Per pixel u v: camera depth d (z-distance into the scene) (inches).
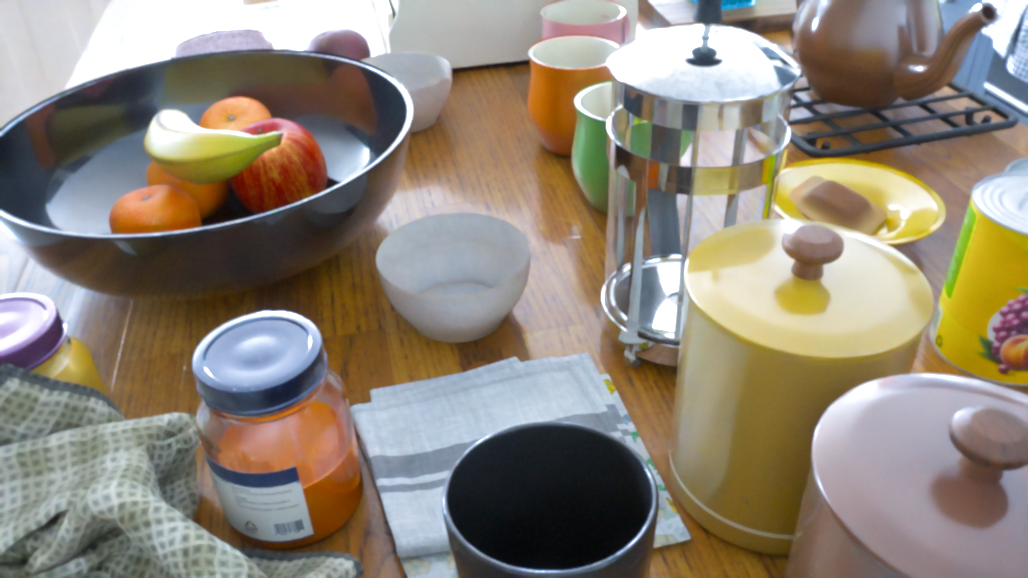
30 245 21.05
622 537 14.53
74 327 23.35
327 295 24.15
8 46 76.75
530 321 22.88
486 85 35.79
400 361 21.74
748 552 16.76
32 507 15.85
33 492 16.16
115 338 22.90
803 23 30.40
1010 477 11.32
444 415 19.63
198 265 20.65
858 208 25.24
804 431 14.69
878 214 25.70
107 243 19.90
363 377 21.30
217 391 15.02
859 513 11.08
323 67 28.88
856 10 28.82
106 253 20.17
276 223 20.65
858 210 25.19
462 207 27.81
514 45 36.73
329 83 28.97
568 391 20.21
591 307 23.28
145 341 22.75
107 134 28.06
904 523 10.85
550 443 14.54
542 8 33.12
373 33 41.39
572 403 19.87
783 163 18.54
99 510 14.60
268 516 16.35
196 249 20.27
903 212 25.20
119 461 15.54
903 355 14.20
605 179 25.71
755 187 18.02
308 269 23.01
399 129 26.30
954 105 32.74
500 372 21.01
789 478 15.37
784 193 25.88
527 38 36.68
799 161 29.54
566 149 29.95
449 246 24.05
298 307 23.74
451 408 19.82
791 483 15.44
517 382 20.51
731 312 14.54
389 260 22.90
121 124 28.37
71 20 79.95
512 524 15.09
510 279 21.06
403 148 23.80
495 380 20.65
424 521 16.94
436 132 32.34
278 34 41.16
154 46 40.43
